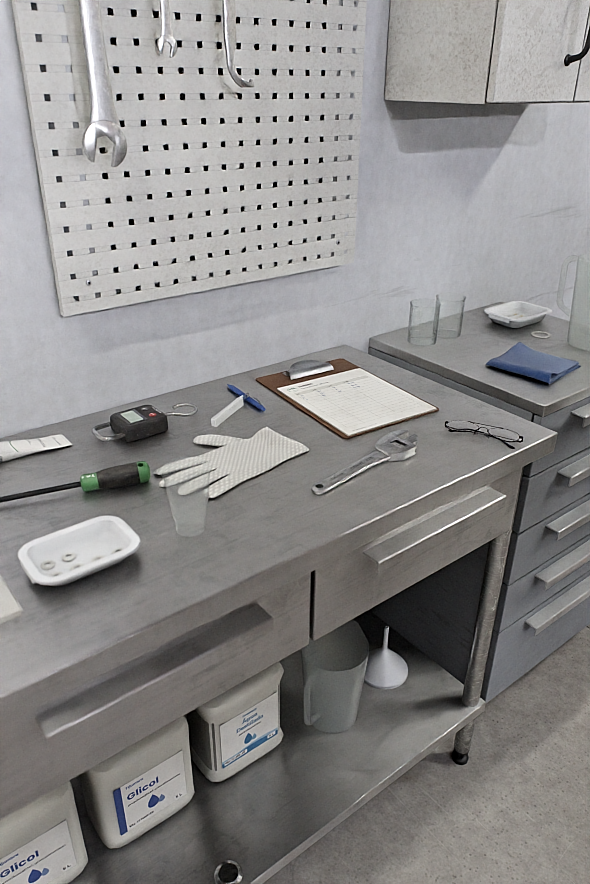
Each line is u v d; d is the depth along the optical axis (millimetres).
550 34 1271
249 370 1487
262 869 1239
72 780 1391
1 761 749
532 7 1217
